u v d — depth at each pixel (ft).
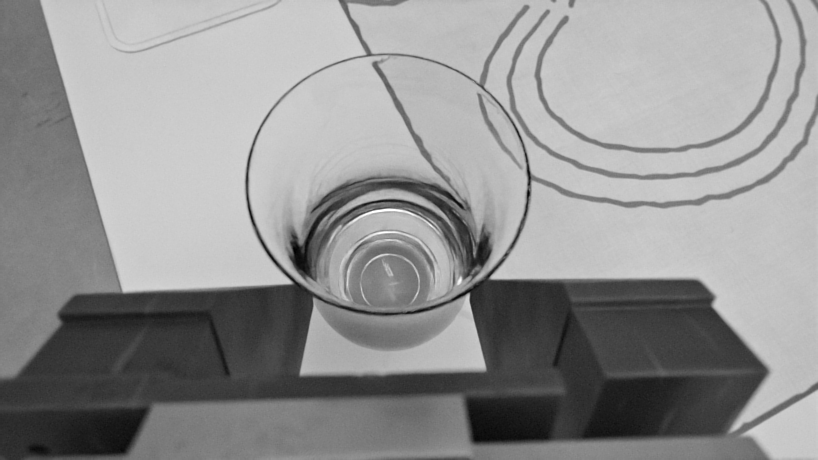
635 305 0.247
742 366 0.213
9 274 3.250
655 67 0.985
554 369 0.198
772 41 1.013
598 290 0.250
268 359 0.352
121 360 0.219
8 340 3.109
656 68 0.985
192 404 0.184
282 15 1.011
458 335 0.802
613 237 0.862
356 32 0.998
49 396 0.188
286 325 0.414
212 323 0.245
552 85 0.966
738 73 0.985
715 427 0.235
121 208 0.862
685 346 0.224
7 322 3.146
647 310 0.246
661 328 0.234
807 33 1.023
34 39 3.880
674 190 0.895
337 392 0.189
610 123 0.939
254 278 0.826
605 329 0.234
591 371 0.224
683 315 0.242
